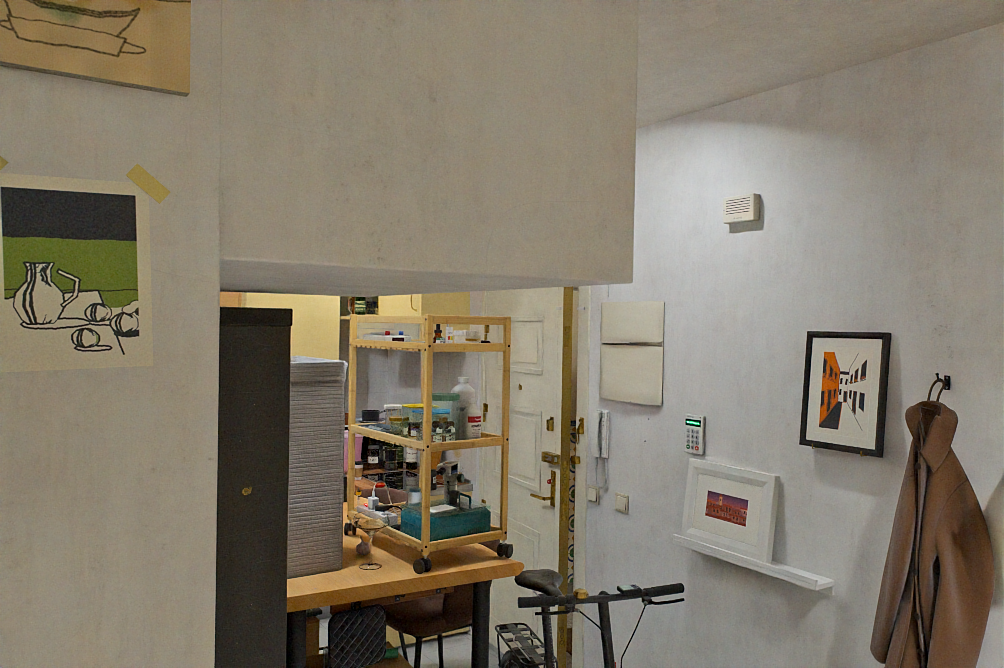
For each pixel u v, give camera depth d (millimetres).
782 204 2893
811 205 2791
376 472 5027
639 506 3512
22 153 806
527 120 1148
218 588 1777
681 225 3312
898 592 2330
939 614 2253
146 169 870
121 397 861
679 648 3305
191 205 896
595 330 3775
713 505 3098
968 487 2259
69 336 832
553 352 3921
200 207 901
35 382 817
